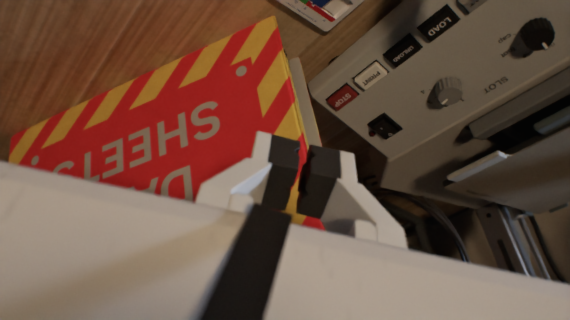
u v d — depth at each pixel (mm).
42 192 84
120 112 335
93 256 76
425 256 98
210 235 86
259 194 128
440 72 335
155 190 295
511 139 417
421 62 331
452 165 451
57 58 311
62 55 309
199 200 104
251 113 288
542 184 463
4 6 264
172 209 89
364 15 332
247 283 73
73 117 354
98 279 73
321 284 84
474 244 858
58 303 69
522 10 292
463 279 94
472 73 332
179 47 324
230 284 71
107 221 83
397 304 85
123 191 91
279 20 320
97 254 77
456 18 299
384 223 113
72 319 67
